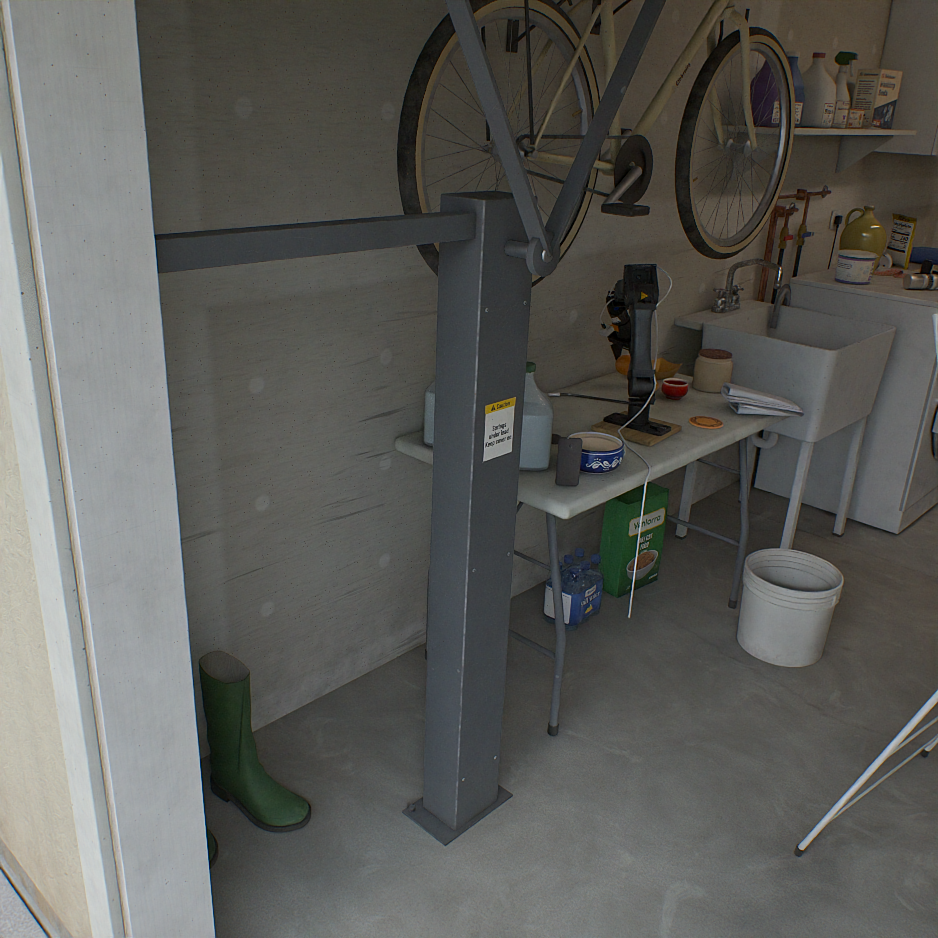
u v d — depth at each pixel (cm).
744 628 293.7
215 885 199.7
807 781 238.3
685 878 206.7
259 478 224.4
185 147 186.1
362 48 209.8
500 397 181.3
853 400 334.6
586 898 200.4
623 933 192.4
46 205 105.8
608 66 222.8
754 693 273.2
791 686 277.3
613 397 294.0
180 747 143.9
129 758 137.3
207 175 191.3
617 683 275.2
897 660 292.8
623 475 232.9
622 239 305.6
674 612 315.0
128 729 135.7
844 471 386.4
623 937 191.4
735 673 282.5
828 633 306.3
